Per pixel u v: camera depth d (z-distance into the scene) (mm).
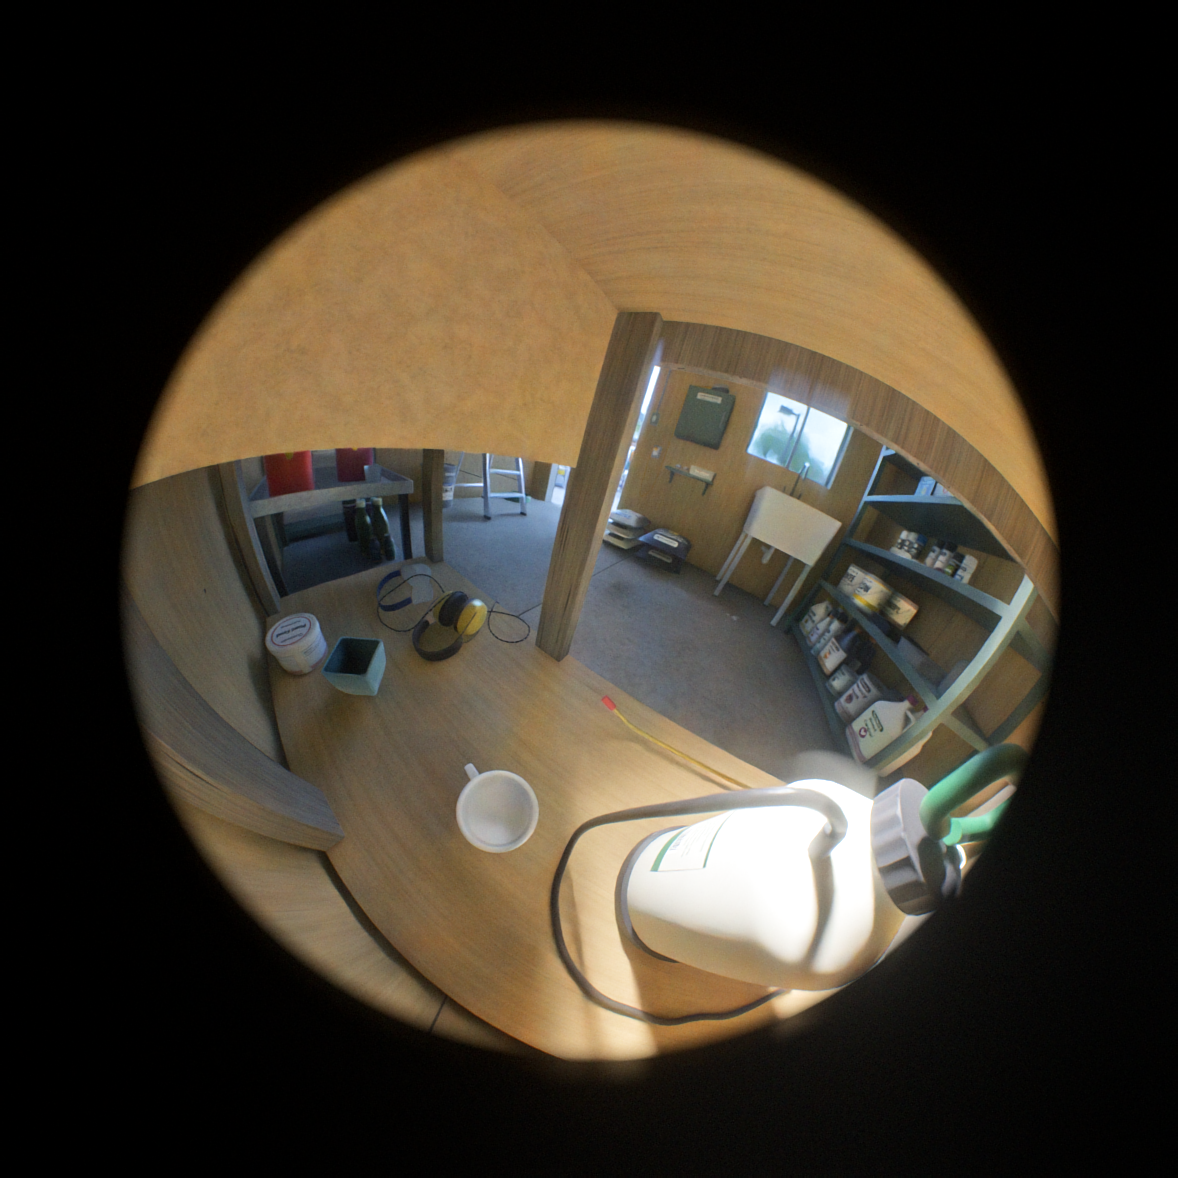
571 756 361
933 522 496
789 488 1544
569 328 200
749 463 1653
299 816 93
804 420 1319
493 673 465
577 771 341
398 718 317
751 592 1983
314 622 316
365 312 67
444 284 89
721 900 84
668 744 419
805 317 113
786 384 188
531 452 270
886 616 747
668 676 836
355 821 165
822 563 1562
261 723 167
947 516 376
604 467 335
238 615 208
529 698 440
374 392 108
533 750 354
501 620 611
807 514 1134
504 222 71
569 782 322
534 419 246
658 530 1883
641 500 2271
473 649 502
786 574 1764
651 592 1416
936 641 481
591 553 408
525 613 939
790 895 55
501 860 201
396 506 1596
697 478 1781
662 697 742
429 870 159
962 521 309
